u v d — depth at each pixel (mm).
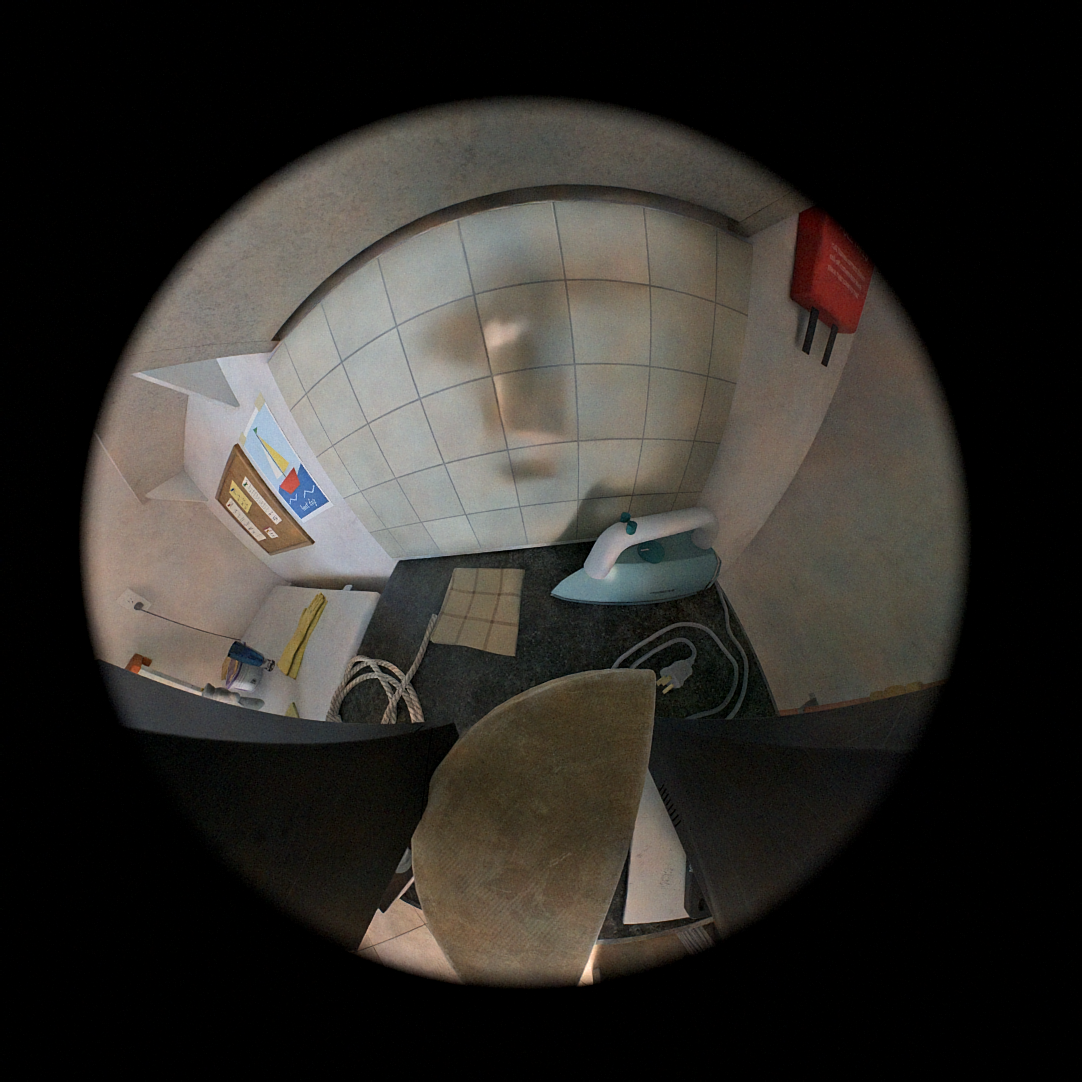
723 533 358
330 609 407
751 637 346
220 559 290
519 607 287
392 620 302
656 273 68
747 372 118
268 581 549
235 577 360
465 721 178
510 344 148
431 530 352
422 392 180
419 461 250
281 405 139
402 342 132
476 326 131
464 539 370
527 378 177
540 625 266
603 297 102
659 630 221
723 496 281
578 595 267
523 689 204
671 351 131
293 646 295
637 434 217
